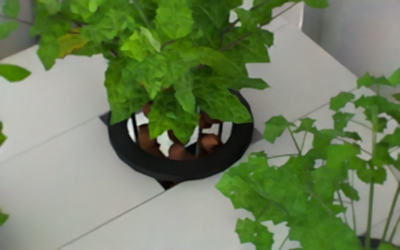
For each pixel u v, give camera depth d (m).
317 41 0.509
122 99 0.383
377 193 0.406
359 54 0.543
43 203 0.400
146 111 0.435
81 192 0.404
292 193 0.290
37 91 0.446
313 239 0.290
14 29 0.366
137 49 0.305
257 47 0.368
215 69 0.387
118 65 0.386
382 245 0.293
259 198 0.324
